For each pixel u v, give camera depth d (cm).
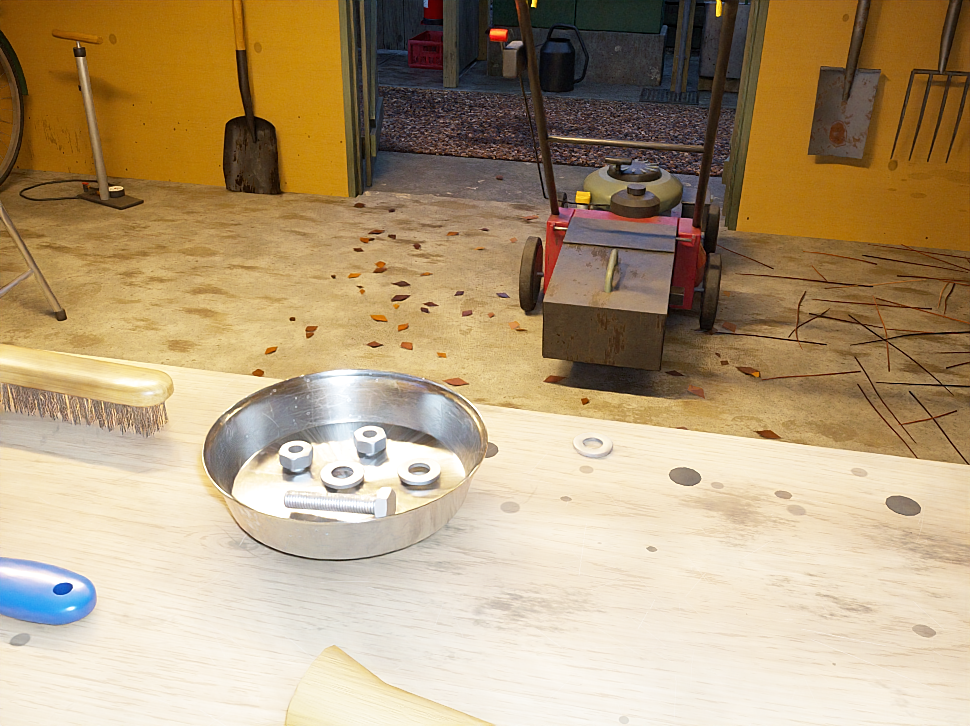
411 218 359.1
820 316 287.7
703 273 300.0
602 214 276.2
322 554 46.5
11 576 44.9
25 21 374.9
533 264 275.6
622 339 232.4
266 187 380.0
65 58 378.5
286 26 353.8
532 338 271.9
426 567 48.2
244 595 46.2
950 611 46.0
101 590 46.3
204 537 50.0
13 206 363.4
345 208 367.8
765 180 342.5
